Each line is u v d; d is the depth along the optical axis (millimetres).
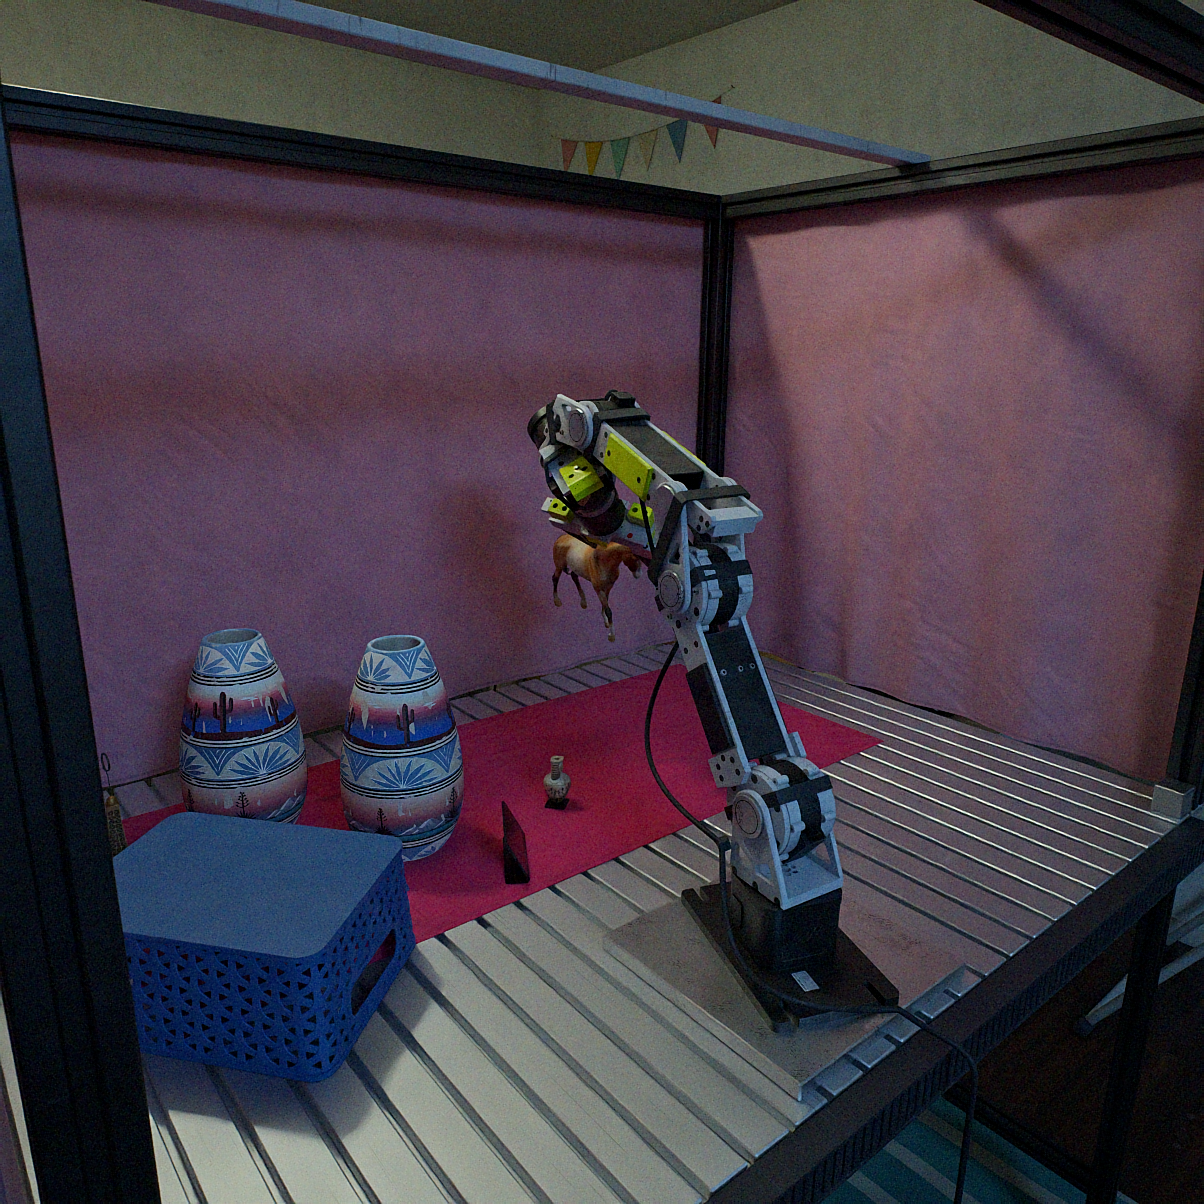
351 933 787
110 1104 364
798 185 1532
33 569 309
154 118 1081
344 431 1360
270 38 3031
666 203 1588
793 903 833
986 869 1067
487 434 1523
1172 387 1190
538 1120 715
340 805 1203
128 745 1254
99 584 1189
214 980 748
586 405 1020
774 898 836
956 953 918
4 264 286
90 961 347
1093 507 1300
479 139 3584
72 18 2680
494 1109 725
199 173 1166
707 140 3089
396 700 1018
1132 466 1249
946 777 1298
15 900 326
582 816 1179
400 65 3326
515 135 3681
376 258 1332
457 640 1566
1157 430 1213
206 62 2925
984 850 1108
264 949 735
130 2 2763
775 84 2849
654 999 849
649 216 1637
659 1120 716
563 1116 719
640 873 1059
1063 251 1269
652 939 908
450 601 1539
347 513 1390
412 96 3378
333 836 903
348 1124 710
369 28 832
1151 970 1281
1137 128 1135
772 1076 753
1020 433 1353
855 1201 1598
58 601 315
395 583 1460
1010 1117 1516
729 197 1650
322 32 820
